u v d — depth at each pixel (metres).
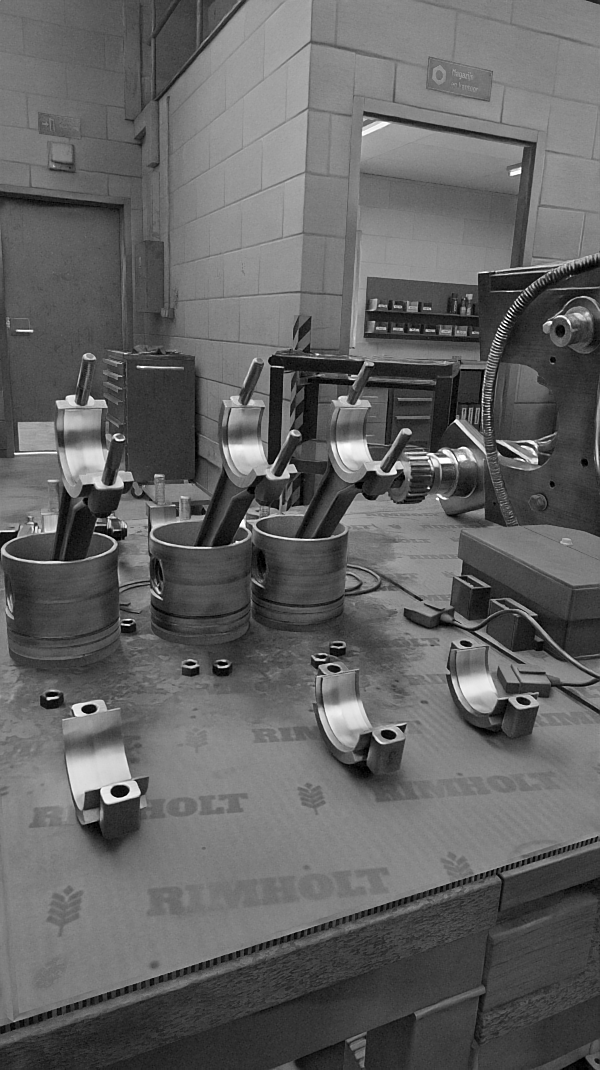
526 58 3.444
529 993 0.419
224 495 0.582
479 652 0.536
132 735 0.484
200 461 5.003
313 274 3.299
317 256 3.284
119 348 6.446
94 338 6.339
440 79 3.295
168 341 5.584
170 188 5.216
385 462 0.533
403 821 0.410
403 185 6.956
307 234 3.243
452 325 7.567
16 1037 0.282
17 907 0.338
